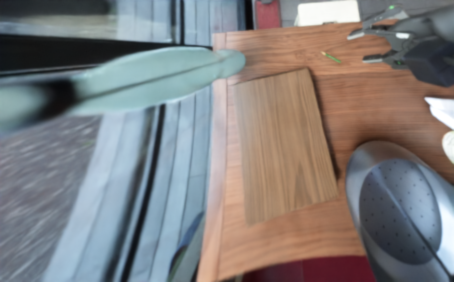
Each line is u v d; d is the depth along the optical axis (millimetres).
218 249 310
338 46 364
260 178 300
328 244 313
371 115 343
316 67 356
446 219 291
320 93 347
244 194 297
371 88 351
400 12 186
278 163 304
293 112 317
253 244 311
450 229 288
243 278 733
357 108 344
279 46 361
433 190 298
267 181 300
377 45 366
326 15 699
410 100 349
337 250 312
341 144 333
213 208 316
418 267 285
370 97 348
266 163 303
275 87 324
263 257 309
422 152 336
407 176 300
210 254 309
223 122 336
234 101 318
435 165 333
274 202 296
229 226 313
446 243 288
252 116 315
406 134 339
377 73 356
